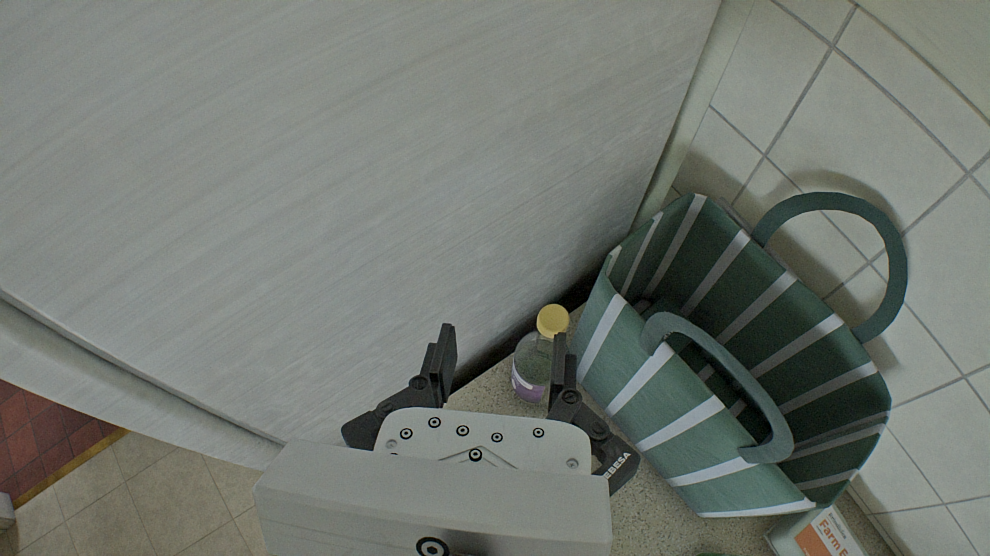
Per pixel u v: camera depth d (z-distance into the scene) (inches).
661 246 25.88
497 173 16.66
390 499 4.89
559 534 4.55
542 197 20.00
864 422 19.60
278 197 11.53
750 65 18.62
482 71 12.45
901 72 13.39
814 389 23.13
